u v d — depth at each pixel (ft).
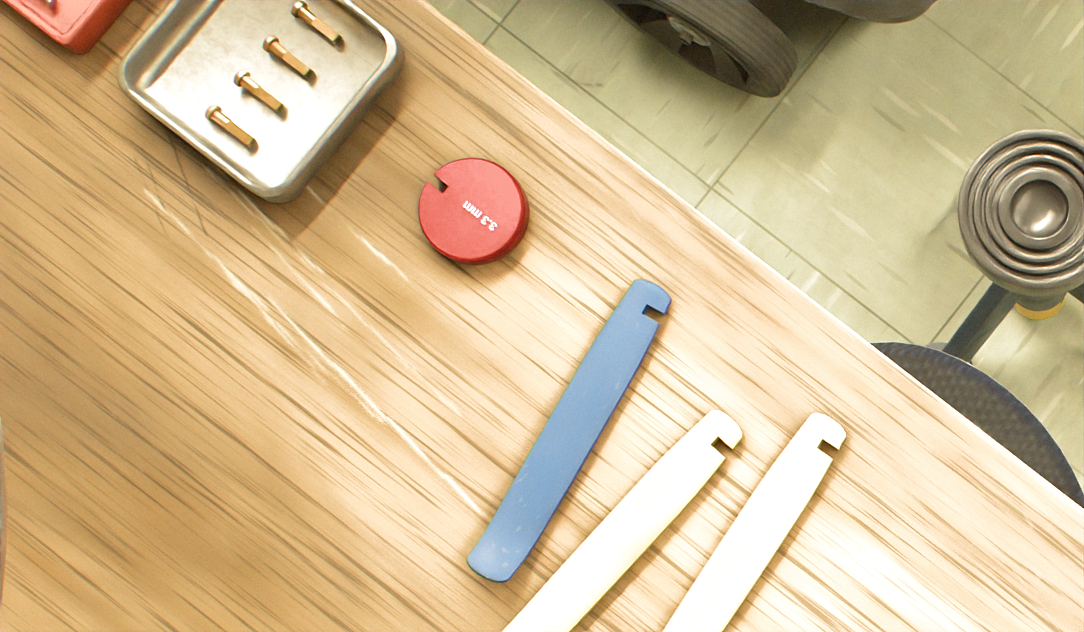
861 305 5.226
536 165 2.251
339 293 2.240
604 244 2.243
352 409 2.229
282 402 2.230
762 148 5.263
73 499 2.222
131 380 2.233
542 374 2.231
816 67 5.281
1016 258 4.224
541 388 2.230
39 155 2.255
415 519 2.218
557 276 2.240
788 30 5.290
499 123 2.256
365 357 2.234
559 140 2.254
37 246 2.247
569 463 2.203
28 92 2.261
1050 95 5.271
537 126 2.255
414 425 2.227
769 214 5.248
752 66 4.875
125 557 2.217
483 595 2.211
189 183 2.252
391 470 2.223
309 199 2.249
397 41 2.232
